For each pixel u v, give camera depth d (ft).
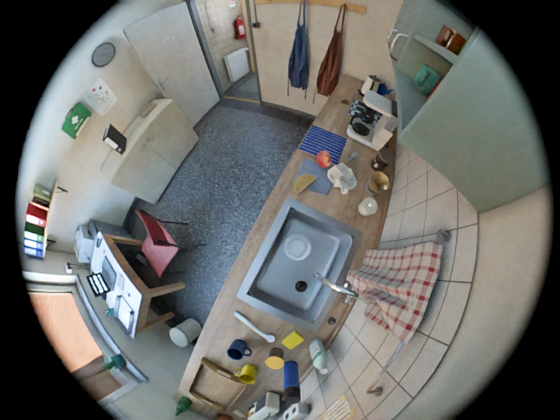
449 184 1.037
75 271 1.772
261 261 2.289
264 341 1.924
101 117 2.158
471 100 0.199
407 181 2.017
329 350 1.719
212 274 4.972
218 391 1.464
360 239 2.365
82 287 1.680
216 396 1.400
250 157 6.229
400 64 0.919
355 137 2.833
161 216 5.554
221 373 1.644
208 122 6.962
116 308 2.153
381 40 2.002
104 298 2.198
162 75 3.360
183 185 5.932
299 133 6.584
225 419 1.027
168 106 3.785
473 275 0.477
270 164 6.122
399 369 0.579
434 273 0.782
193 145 6.173
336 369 1.253
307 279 2.731
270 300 2.326
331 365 1.399
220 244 5.273
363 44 2.446
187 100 5.466
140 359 1.672
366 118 2.406
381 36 1.871
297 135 6.548
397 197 2.195
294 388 1.129
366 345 1.172
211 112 7.208
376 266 1.667
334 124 3.043
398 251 1.355
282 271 2.775
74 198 2.087
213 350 1.825
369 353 1.041
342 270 2.237
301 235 2.748
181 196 5.792
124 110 3.004
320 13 1.885
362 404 0.515
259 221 2.463
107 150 3.114
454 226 0.852
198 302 4.651
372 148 2.843
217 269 5.027
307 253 2.662
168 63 3.173
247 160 6.190
